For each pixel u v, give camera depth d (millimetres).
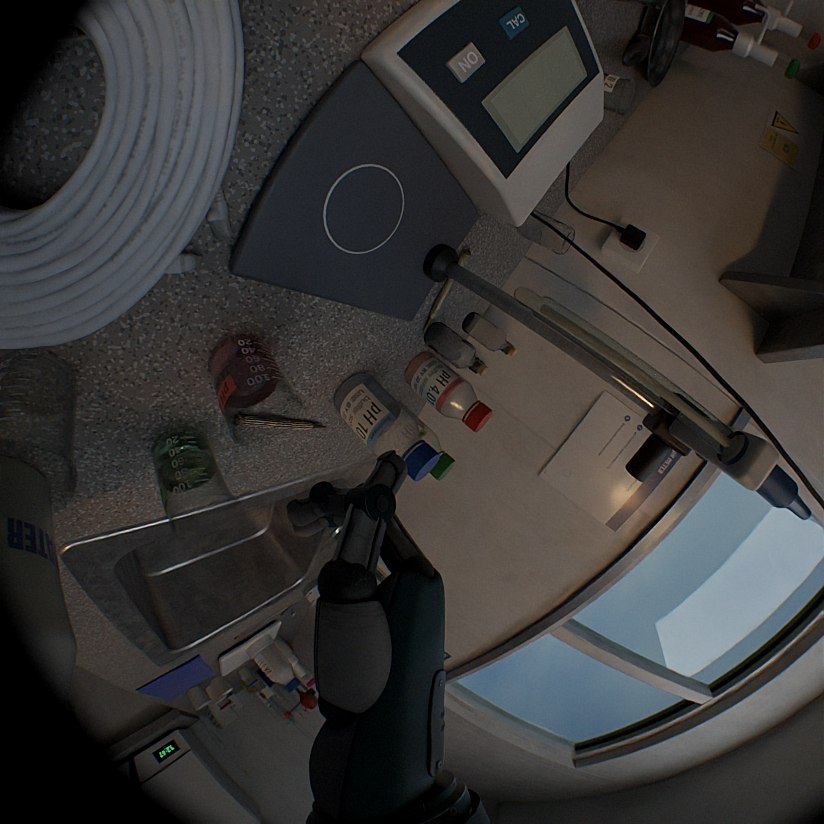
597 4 133
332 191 126
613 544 434
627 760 309
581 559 450
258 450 203
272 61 55
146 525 95
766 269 361
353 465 389
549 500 476
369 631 56
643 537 407
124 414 74
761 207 357
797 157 305
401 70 89
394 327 294
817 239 266
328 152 106
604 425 451
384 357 312
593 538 446
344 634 51
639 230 395
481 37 94
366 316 246
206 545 315
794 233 332
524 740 464
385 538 96
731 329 387
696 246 409
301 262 139
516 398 503
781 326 317
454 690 580
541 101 148
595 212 469
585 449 458
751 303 362
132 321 67
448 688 579
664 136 420
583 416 466
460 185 220
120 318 59
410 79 96
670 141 416
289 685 300
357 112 101
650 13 161
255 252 108
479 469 519
